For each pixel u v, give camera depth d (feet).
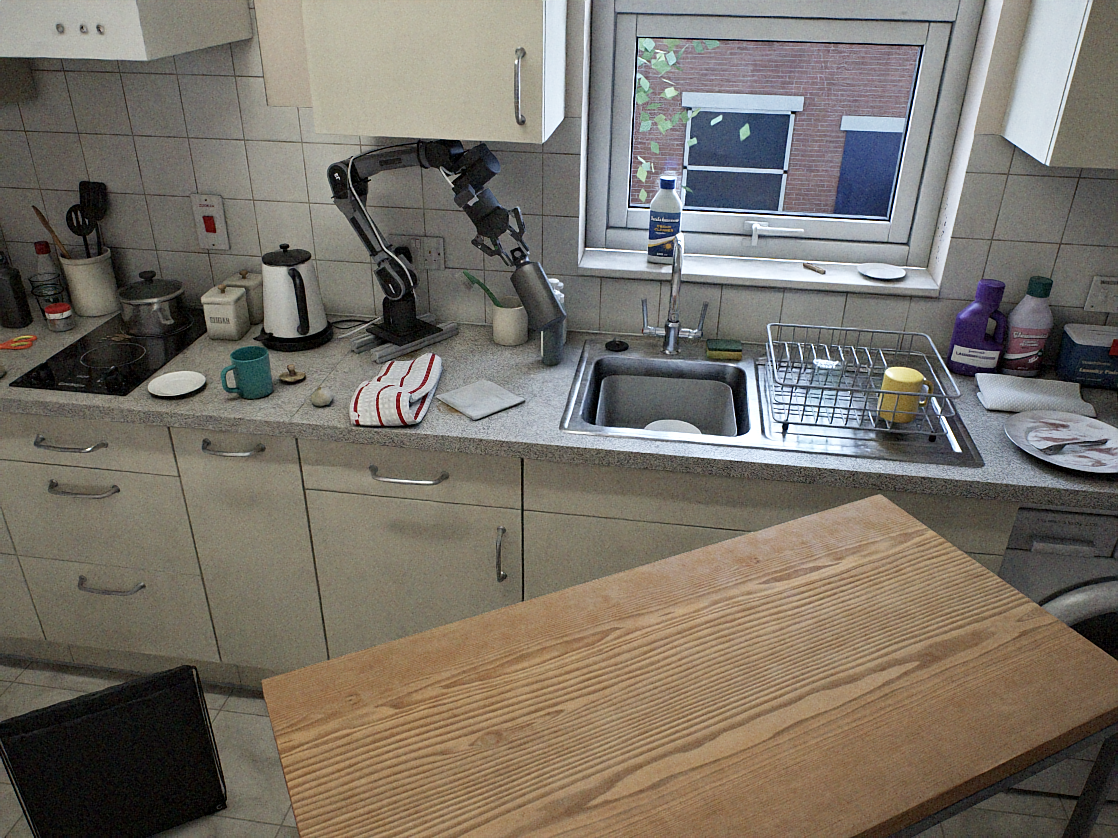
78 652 8.118
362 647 7.240
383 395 6.184
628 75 7.091
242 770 7.214
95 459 6.733
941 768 3.370
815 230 7.443
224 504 6.749
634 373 7.258
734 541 4.627
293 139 7.261
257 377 6.421
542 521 6.377
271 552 6.905
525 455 6.043
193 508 6.815
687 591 4.270
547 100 5.978
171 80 7.182
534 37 5.652
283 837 6.683
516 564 6.596
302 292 6.897
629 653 3.898
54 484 6.868
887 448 5.997
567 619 4.087
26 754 5.842
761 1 6.666
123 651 8.019
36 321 7.742
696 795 3.255
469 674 3.777
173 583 7.223
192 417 6.314
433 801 3.221
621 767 3.362
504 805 3.210
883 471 5.715
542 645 3.936
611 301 7.507
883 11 6.575
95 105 7.377
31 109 7.478
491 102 5.881
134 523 6.980
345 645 7.259
